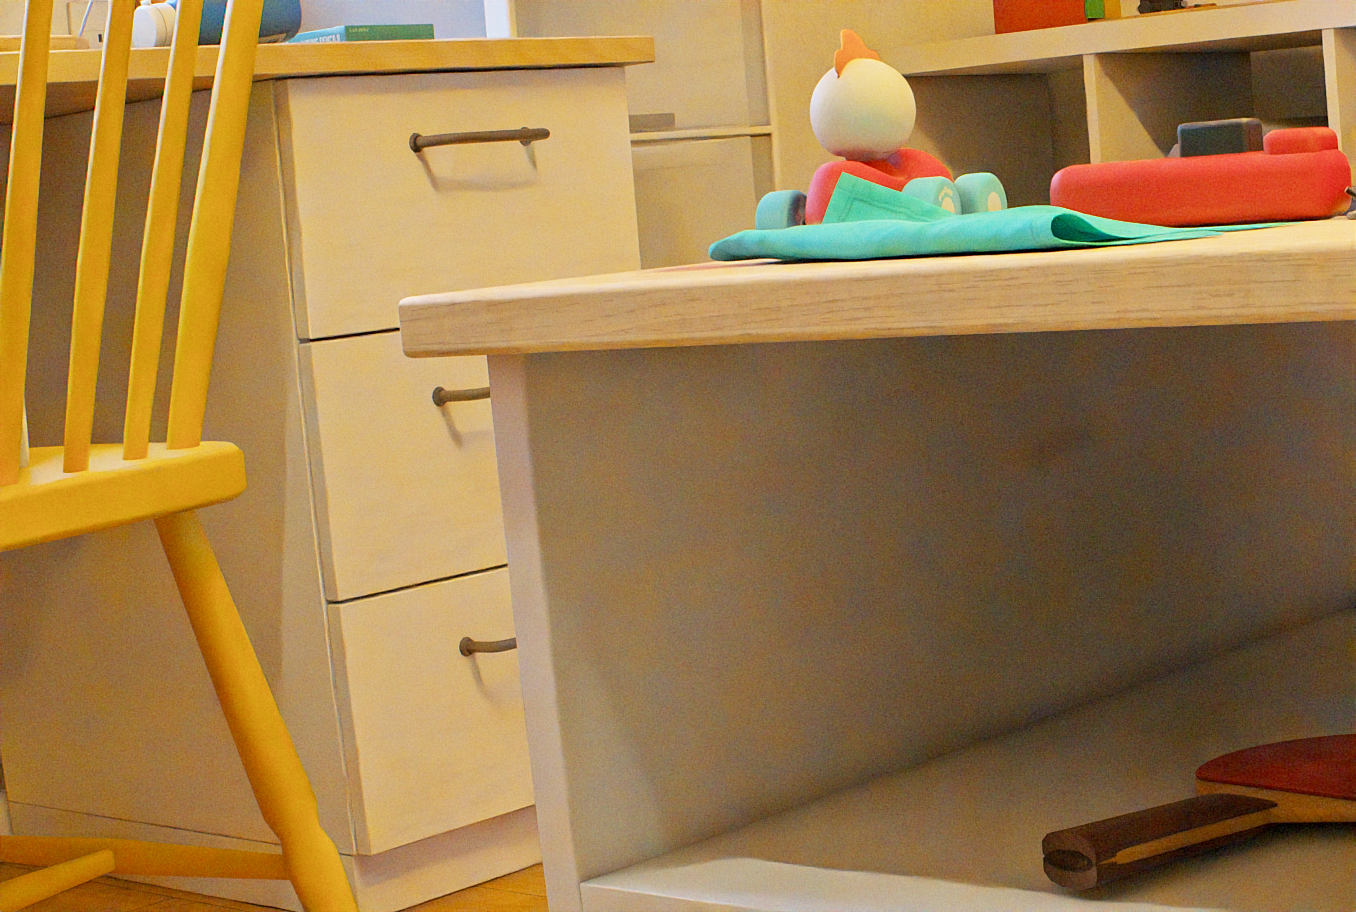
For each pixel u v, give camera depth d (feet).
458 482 7.345
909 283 2.945
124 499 4.882
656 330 3.164
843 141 3.773
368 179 7.052
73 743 7.802
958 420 4.239
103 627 7.617
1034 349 4.411
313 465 6.955
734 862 3.590
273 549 7.096
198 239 5.186
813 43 11.575
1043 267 2.844
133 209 7.250
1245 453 4.972
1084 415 4.533
